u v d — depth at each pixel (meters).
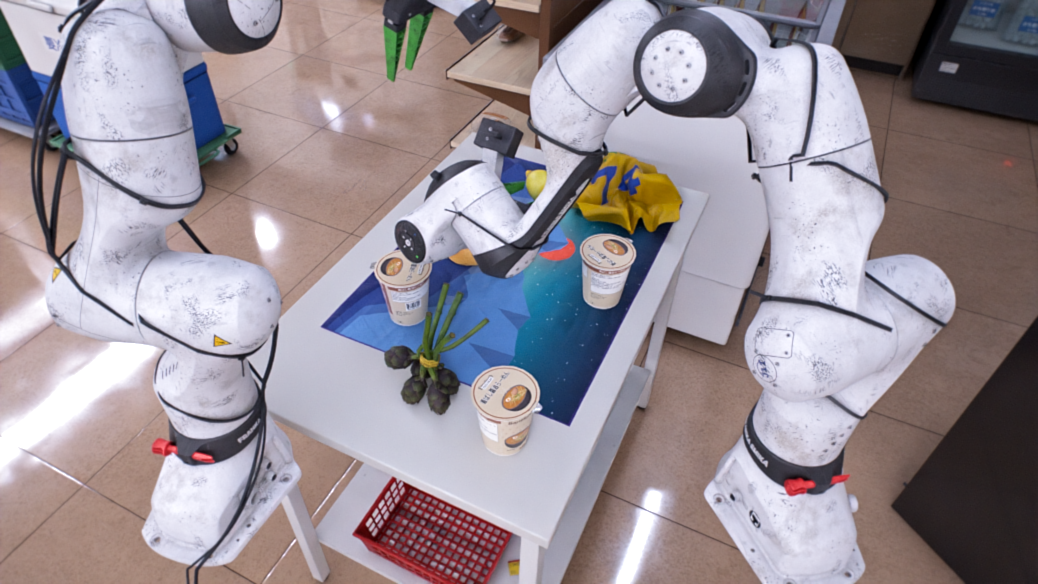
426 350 1.015
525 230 0.923
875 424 1.944
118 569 1.623
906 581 1.610
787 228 0.692
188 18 0.633
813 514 0.834
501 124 1.078
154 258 0.729
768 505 0.853
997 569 1.509
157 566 1.629
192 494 0.858
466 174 0.954
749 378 2.068
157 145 0.647
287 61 3.708
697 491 1.784
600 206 1.370
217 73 3.595
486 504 0.939
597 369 1.119
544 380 1.100
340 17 4.174
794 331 0.663
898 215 2.688
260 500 0.930
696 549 1.666
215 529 0.863
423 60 3.725
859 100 0.664
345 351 1.147
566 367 1.121
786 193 0.682
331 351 1.147
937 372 2.089
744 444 0.894
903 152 3.038
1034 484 1.373
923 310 0.700
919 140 3.116
